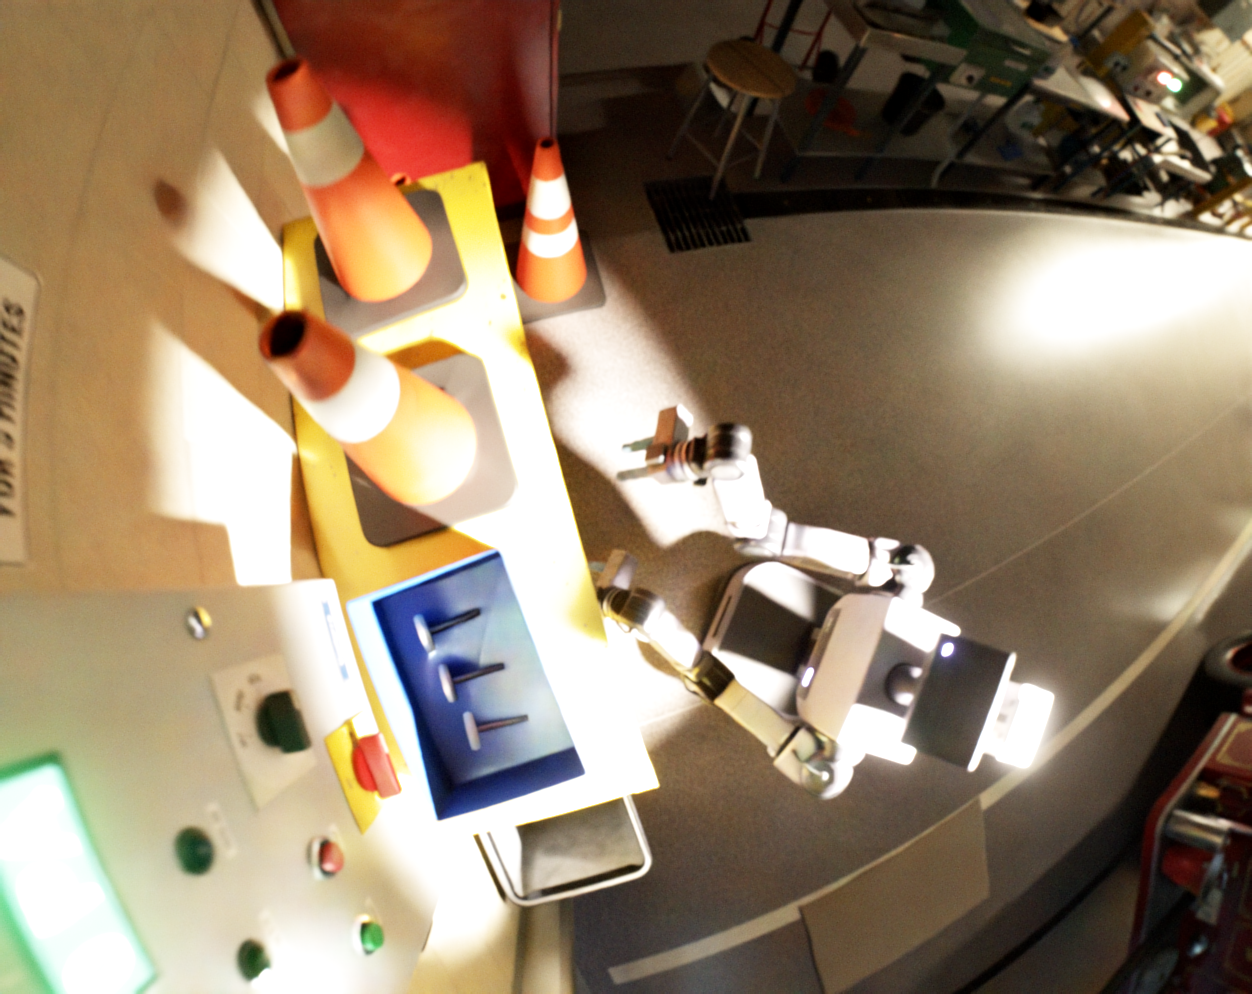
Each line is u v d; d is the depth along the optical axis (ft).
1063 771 6.049
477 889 2.818
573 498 5.649
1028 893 5.674
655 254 6.208
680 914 5.085
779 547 3.175
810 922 5.238
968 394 6.608
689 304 6.164
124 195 1.117
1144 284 8.140
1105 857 5.974
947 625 2.877
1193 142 7.006
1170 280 8.513
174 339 1.470
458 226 2.762
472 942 2.329
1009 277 7.158
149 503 1.221
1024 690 2.186
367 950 0.903
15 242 0.649
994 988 5.330
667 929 5.031
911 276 6.765
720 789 5.393
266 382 2.250
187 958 0.424
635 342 5.997
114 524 1.036
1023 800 5.881
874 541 3.147
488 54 3.440
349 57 2.915
